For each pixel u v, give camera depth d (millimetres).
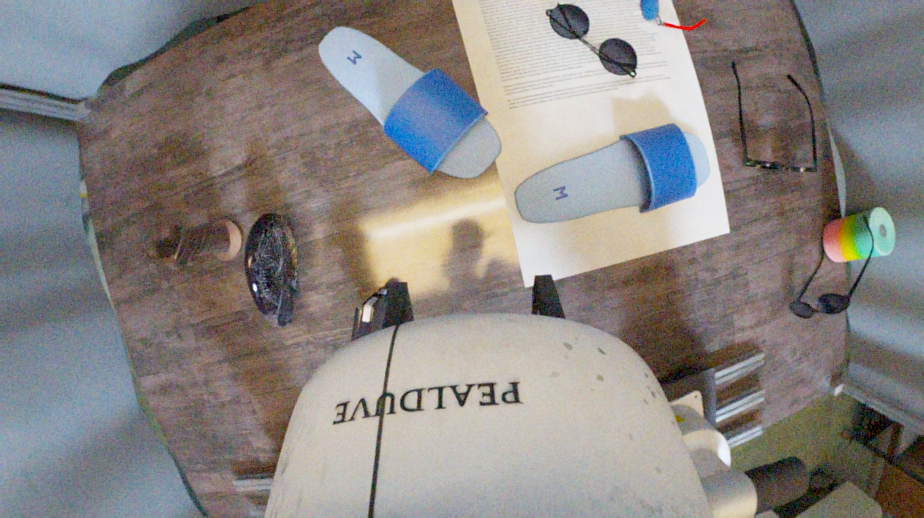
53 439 305
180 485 501
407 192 452
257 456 499
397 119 393
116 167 442
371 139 444
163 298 467
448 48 430
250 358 478
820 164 446
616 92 437
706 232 459
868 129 365
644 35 426
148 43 396
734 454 1458
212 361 479
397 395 51
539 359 55
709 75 433
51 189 386
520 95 438
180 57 424
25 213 336
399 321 83
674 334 477
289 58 429
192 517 495
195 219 454
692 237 460
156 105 432
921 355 325
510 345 57
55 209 394
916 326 329
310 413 56
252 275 363
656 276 466
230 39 423
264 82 432
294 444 53
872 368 434
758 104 437
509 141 445
